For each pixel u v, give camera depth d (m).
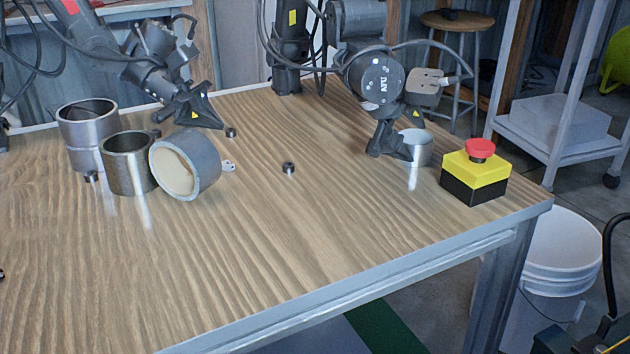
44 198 0.705
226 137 0.868
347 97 1.022
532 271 1.209
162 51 0.843
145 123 0.917
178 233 0.636
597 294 1.588
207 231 0.640
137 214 0.672
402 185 0.734
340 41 0.646
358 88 0.618
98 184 0.737
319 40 1.715
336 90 1.055
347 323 1.031
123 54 0.828
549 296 1.220
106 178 0.752
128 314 0.520
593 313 1.520
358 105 0.987
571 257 1.410
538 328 1.306
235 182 0.741
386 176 0.756
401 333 1.165
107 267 0.582
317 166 0.782
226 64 2.018
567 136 1.964
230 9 1.803
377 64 0.600
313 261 0.590
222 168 0.767
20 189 0.726
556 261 1.463
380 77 0.609
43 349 0.482
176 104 0.832
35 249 0.610
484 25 2.080
